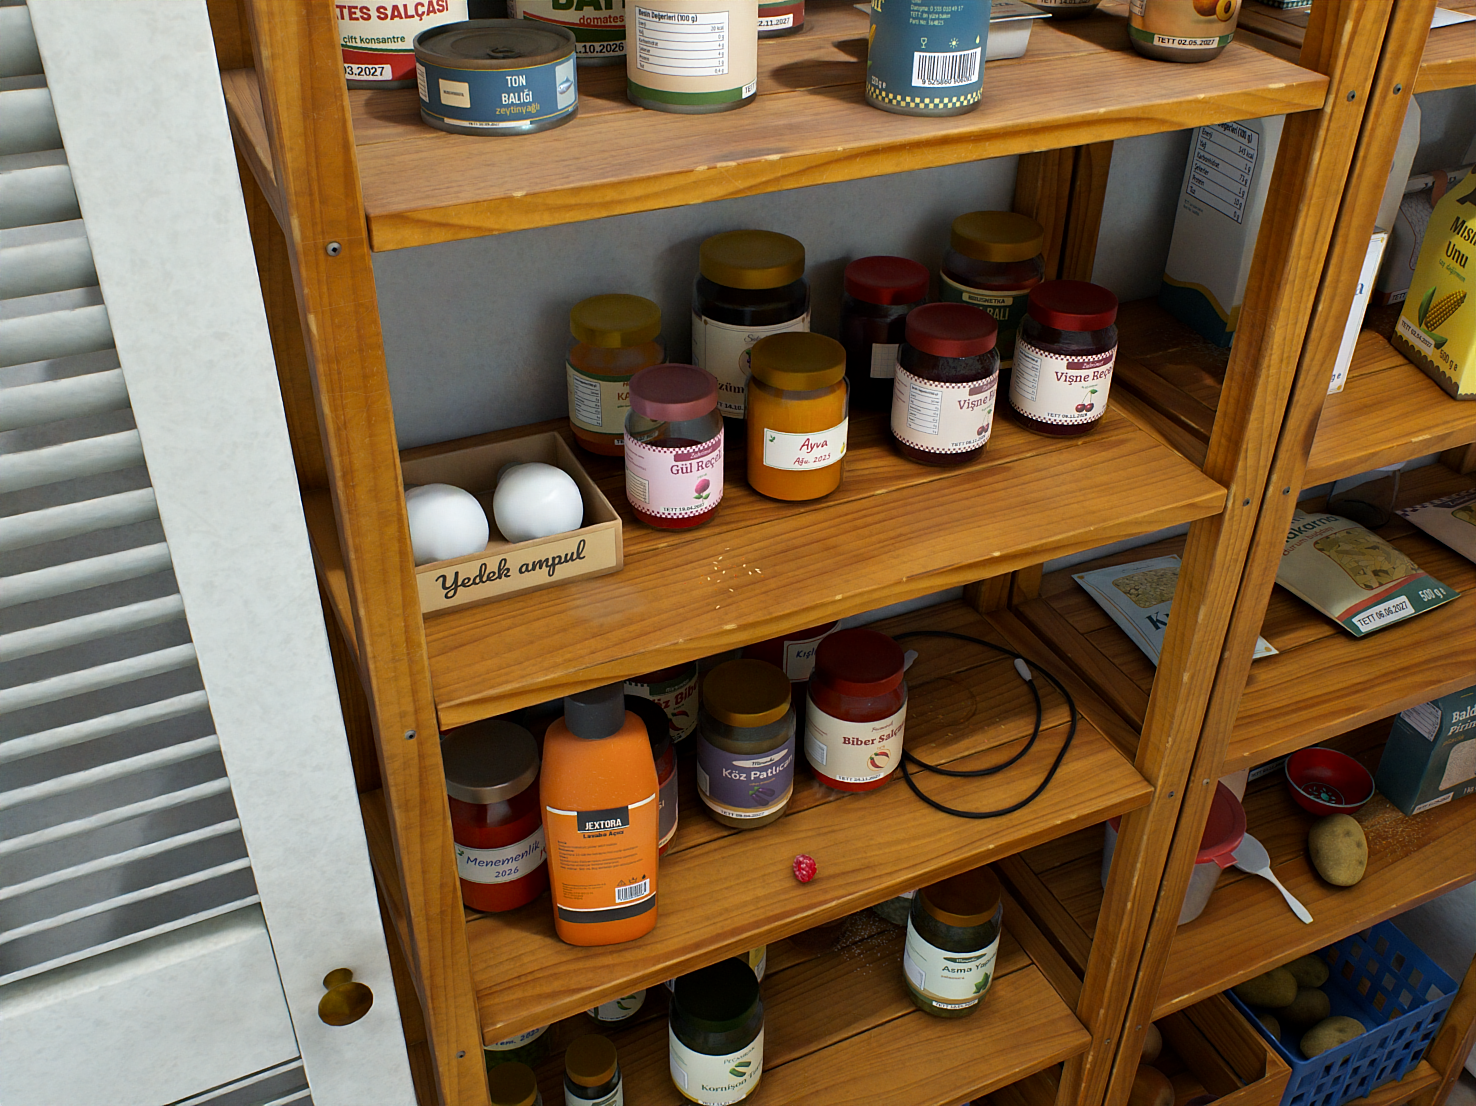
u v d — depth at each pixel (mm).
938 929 1395
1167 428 1109
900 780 1204
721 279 1018
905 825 1160
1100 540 999
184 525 674
